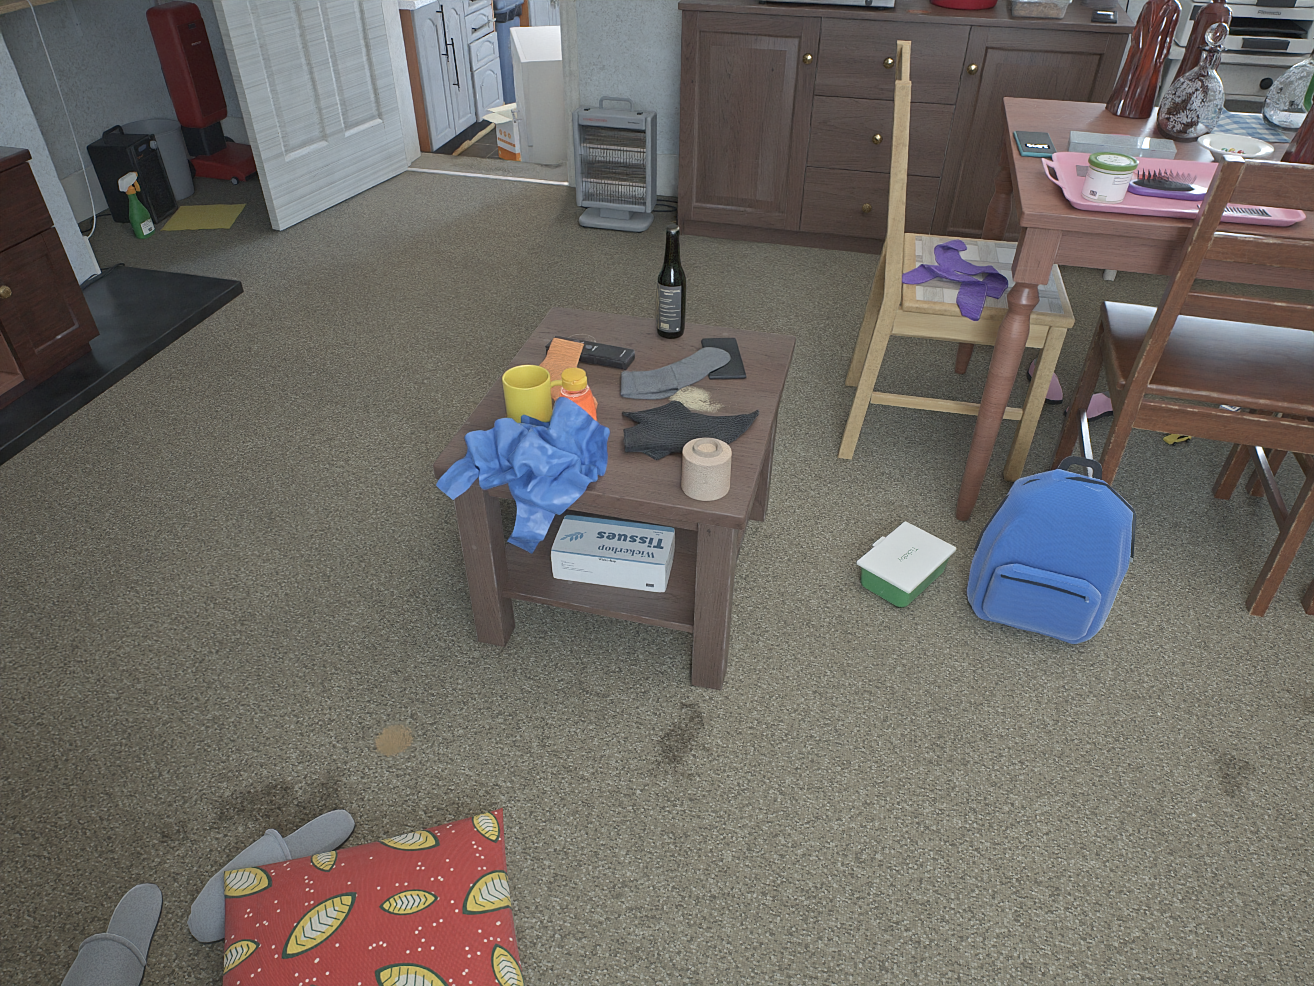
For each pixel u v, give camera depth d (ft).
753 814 4.994
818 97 9.976
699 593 5.204
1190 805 5.047
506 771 5.206
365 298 9.982
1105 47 9.032
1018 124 6.809
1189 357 6.026
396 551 6.694
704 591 5.185
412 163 13.536
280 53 10.705
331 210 12.035
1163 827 4.940
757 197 10.814
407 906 4.182
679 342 6.164
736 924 4.511
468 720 5.488
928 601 6.303
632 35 11.413
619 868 4.742
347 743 5.354
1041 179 5.857
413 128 13.482
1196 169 5.936
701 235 11.382
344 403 8.290
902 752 5.317
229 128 13.566
